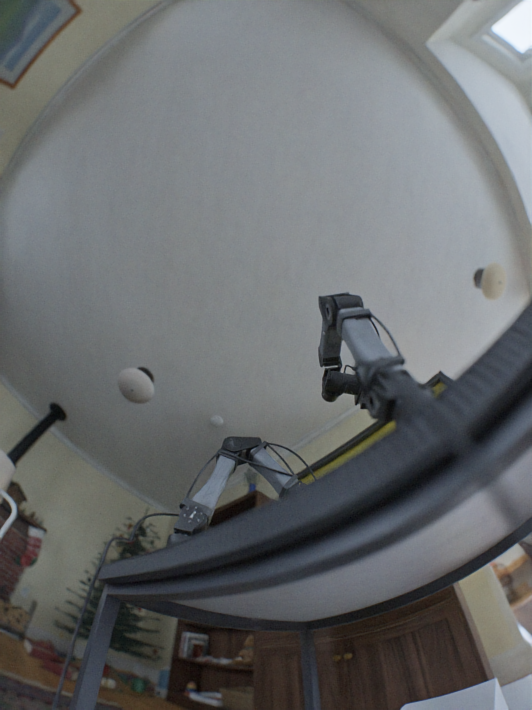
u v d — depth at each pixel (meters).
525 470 0.228
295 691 0.487
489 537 0.369
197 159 1.455
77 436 2.692
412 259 1.797
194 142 1.386
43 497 1.978
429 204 1.567
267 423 2.543
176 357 2.196
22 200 1.392
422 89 1.022
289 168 1.505
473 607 0.557
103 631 0.278
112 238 1.694
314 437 2.561
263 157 1.465
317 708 0.298
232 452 0.668
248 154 1.452
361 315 0.457
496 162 1.176
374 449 0.199
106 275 1.832
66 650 0.837
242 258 1.823
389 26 0.619
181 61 0.978
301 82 1.134
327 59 0.989
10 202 1.367
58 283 1.825
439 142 1.278
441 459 0.160
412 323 2.060
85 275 1.816
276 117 1.304
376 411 0.313
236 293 1.948
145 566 0.301
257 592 0.368
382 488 0.171
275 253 1.808
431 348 2.174
